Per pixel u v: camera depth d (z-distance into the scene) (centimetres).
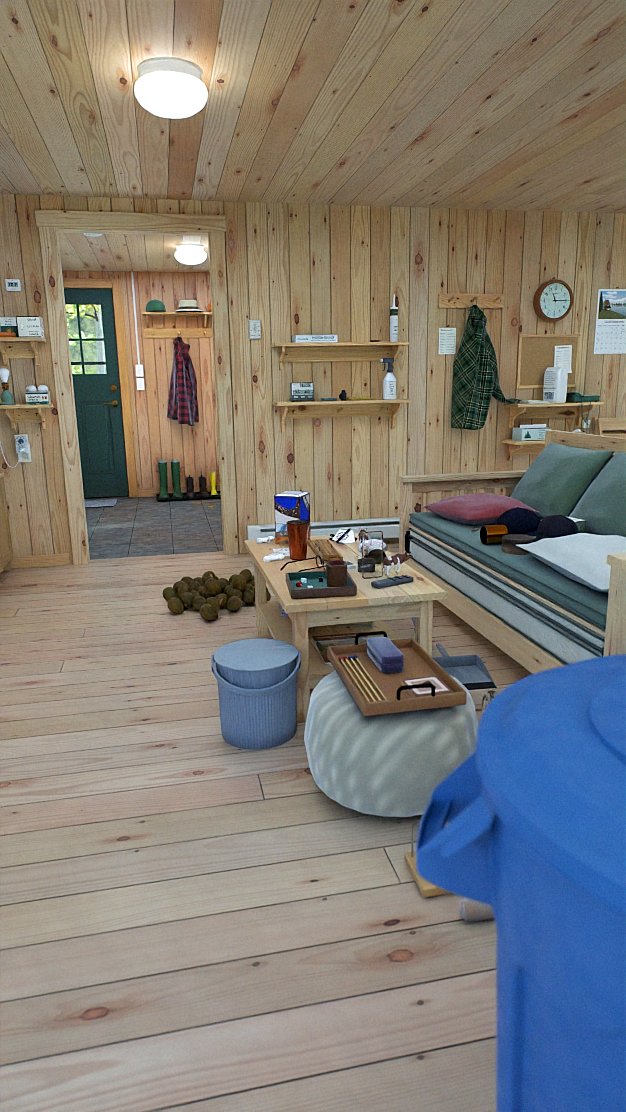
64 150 330.9
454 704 177.0
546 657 240.0
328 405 466.8
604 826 62.4
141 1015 129.0
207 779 205.4
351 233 446.5
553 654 238.2
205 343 710.0
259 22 217.3
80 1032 125.9
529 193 423.2
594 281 486.6
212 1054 121.3
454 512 337.8
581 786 66.8
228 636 321.6
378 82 262.2
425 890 155.7
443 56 242.3
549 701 84.5
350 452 479.0
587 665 94.9
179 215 422.3
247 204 430.3
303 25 219.6
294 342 443.5
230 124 301.6
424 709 179.7
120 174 369.7
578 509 314.4
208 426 729.3
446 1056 120.1
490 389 473.5
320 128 308.3
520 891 71.4
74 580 419.8
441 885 82.9
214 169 364.0
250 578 382.9
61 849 175.7
